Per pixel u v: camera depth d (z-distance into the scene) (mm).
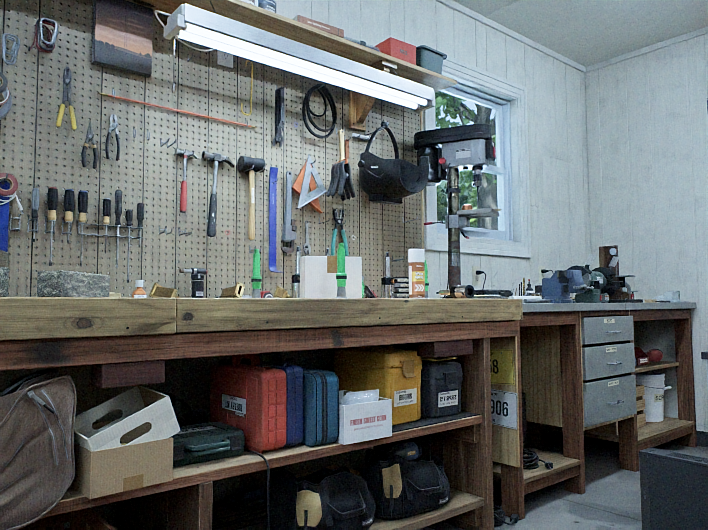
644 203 3965
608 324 2952
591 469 3146
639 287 3969
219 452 1641
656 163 3915
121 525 1943
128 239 2056
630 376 3072
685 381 3659
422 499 2061
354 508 1858
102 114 2051
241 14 2206
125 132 2099
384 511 2009
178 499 1607
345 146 2743
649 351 3701
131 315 1386
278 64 2236
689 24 3667
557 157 4028
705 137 3690
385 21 3021
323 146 2679
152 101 2170
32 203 1863
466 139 2837
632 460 3108
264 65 2497
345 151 2742
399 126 3006
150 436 1424
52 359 1286
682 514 2120
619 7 3450
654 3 3407
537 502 2630
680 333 3692
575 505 2589
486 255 3455
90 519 1534
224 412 1845
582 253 4172
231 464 1589
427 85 2935
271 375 1705
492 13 3501
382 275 2870
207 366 2279
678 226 3793
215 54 2349
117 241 2030
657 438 3301
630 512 2498
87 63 2028
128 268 2050
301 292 2060
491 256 3485
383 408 1905
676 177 3814
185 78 2260
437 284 3163
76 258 1969
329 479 1870
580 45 3957
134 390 1564
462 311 2174
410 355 2132
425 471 2093
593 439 3837
